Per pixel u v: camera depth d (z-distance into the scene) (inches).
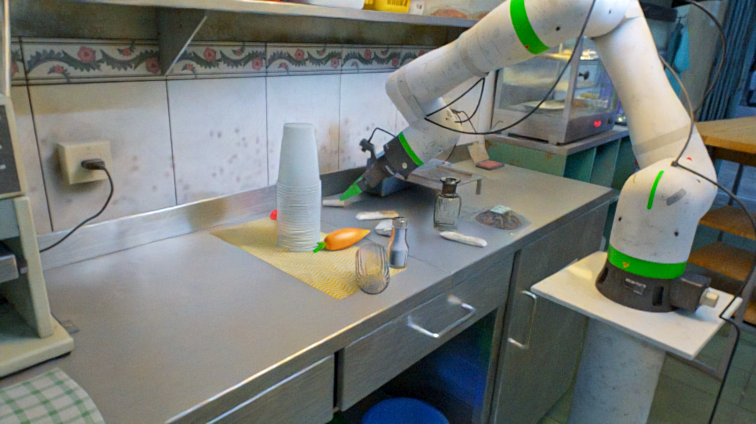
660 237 36.18
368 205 57.26
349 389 36.03
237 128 48.84
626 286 38.18
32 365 28.24
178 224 46.26
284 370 30.46
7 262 26.50
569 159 86.21
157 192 44.63
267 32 48.52
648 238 36.52
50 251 38.95
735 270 105.37
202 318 34.05
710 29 175.48
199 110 45.51
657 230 36.11
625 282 38.22
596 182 95.57
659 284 37.30
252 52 47.76
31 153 36.88
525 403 65.52
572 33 38.60
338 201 55.81
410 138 51.20
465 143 78.29
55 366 28.69
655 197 35.61
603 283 39.83
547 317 63.08
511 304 54.19
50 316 29.15
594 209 65.58
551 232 56.80
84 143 38.05
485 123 82.22
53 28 35.87
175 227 46.12
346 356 34.76
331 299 37.30
